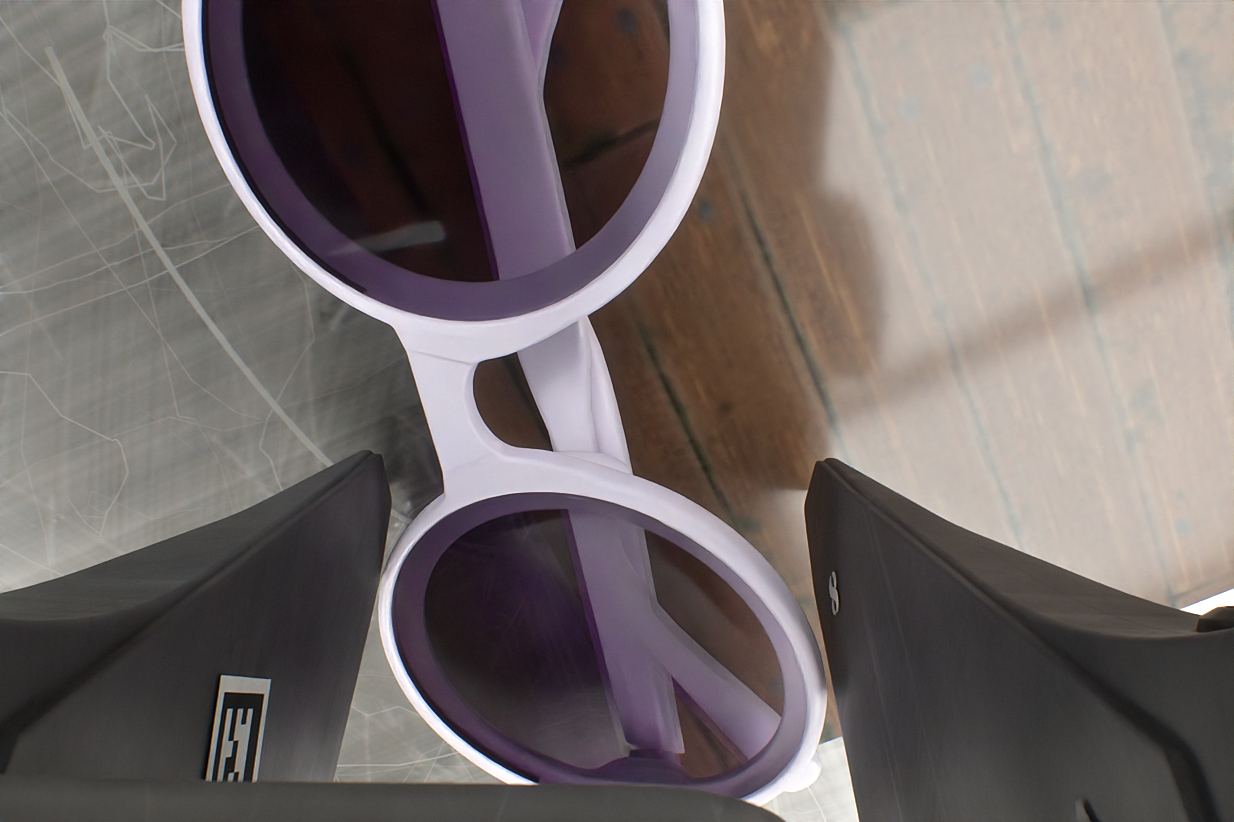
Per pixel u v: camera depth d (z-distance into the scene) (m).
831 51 0.137
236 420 0.155
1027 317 0.152
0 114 0.137
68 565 0.163
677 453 0.158
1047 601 0.088
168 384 0.152
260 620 0.103
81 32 0.134
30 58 0.135
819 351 0.152
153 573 0.091
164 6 0.133
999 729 0.088
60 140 0.139
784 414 0.156
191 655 0.087
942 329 0.152
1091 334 0.153
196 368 0.151
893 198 0.144
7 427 0.154
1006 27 0.136
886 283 0.149
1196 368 0.156
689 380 0.153
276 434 0.156
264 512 0.113
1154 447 0.160
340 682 0.133
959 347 0.153
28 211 0.142
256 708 0.102
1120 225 0.147
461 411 0.134
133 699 0.077
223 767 0.095
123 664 0.075
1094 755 0.072
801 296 0.149
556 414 0.147
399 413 0.155
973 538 0.108
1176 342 0.154
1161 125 0.142
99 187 0.141
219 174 0.141
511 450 0.136
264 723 0.105
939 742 0.102
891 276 0.148
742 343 0.152
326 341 0.151
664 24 0.135
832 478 0.139
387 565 0.149
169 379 0.152
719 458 0.159
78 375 0.151
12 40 0.134
